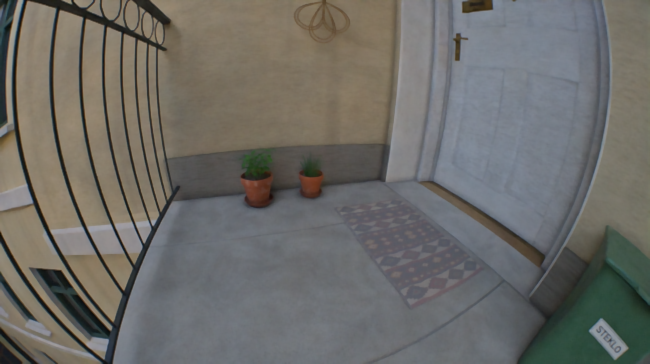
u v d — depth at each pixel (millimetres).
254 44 900
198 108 951
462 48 1017
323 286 662
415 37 1057
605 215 253
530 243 797
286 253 799
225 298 580
